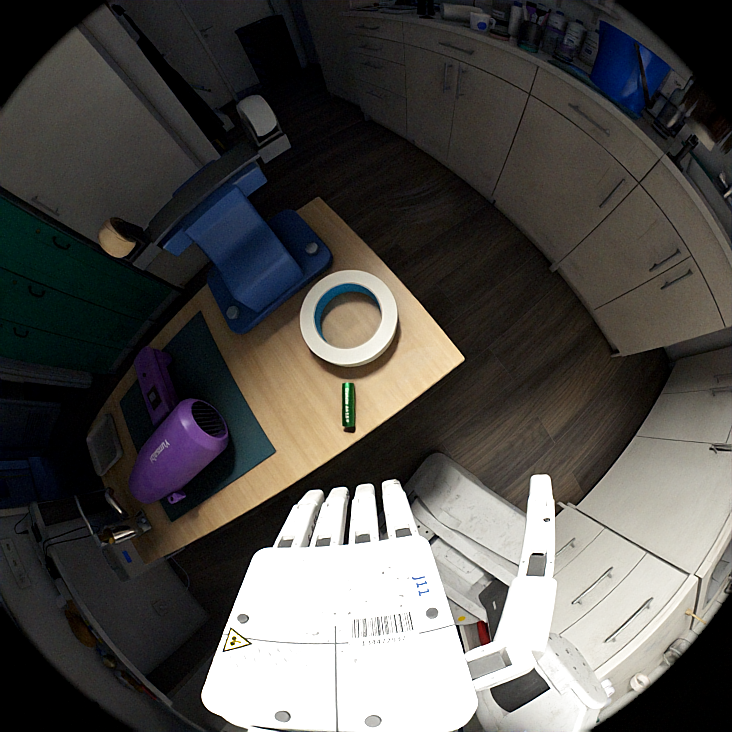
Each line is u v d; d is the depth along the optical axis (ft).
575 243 2.791
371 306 1.023
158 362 0.989
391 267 4.103
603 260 2.483
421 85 2.756
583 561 1.741
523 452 3.373
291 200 4.636
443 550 2.450
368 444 3.730
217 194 0.740
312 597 0.226
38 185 1.026
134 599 2.369
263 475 0.977
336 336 1.023
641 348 2.505
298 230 1.077
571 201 2.382
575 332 3.506
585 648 0.711
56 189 1.316
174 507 1.004
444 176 4.273
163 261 3.740
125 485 1.076
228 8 2.423
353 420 0.932
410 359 0.971
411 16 1.521
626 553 1.310
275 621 0.188
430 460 3.034
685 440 1.627
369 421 0.956
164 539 0.991
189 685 1.475
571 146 1.781
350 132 4.813
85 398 4.877
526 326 3.655
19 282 1.491
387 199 4.333
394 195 4.330
